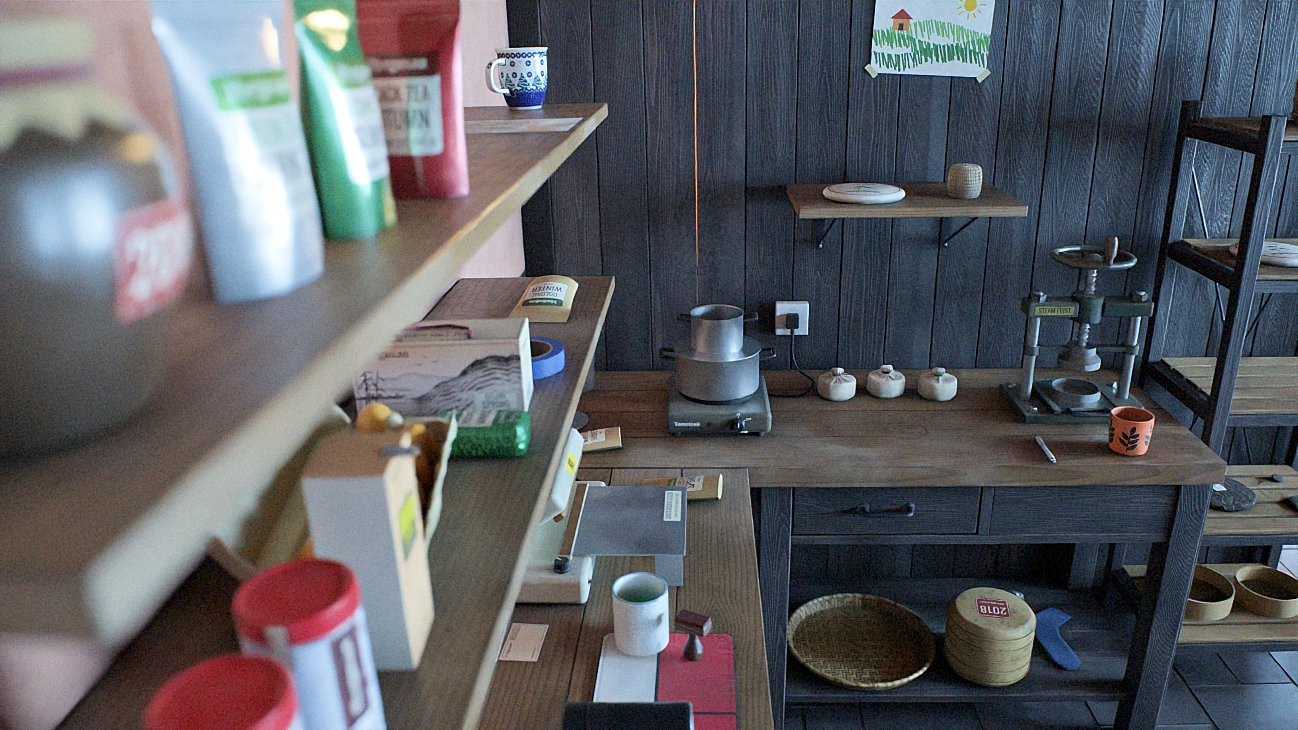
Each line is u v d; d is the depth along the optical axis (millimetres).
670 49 2213
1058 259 2049
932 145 2260
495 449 1019
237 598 552
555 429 1099
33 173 279
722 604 1497
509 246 2231
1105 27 2139
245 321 461
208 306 489
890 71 2199
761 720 1244
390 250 599
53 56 297
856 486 1957
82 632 250
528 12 2197
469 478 986
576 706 1114
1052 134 2234
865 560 2687
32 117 289
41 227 282
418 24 744
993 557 2664
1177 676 2441
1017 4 2133
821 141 2272
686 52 2214
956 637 2228
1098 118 2214
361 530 650
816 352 2468
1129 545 2627
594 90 2272
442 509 925
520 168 920
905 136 2256
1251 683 2398
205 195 475
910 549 2667
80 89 311
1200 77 2166
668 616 1471
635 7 2182
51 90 298
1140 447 1923
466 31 1822
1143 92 2186
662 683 1316
